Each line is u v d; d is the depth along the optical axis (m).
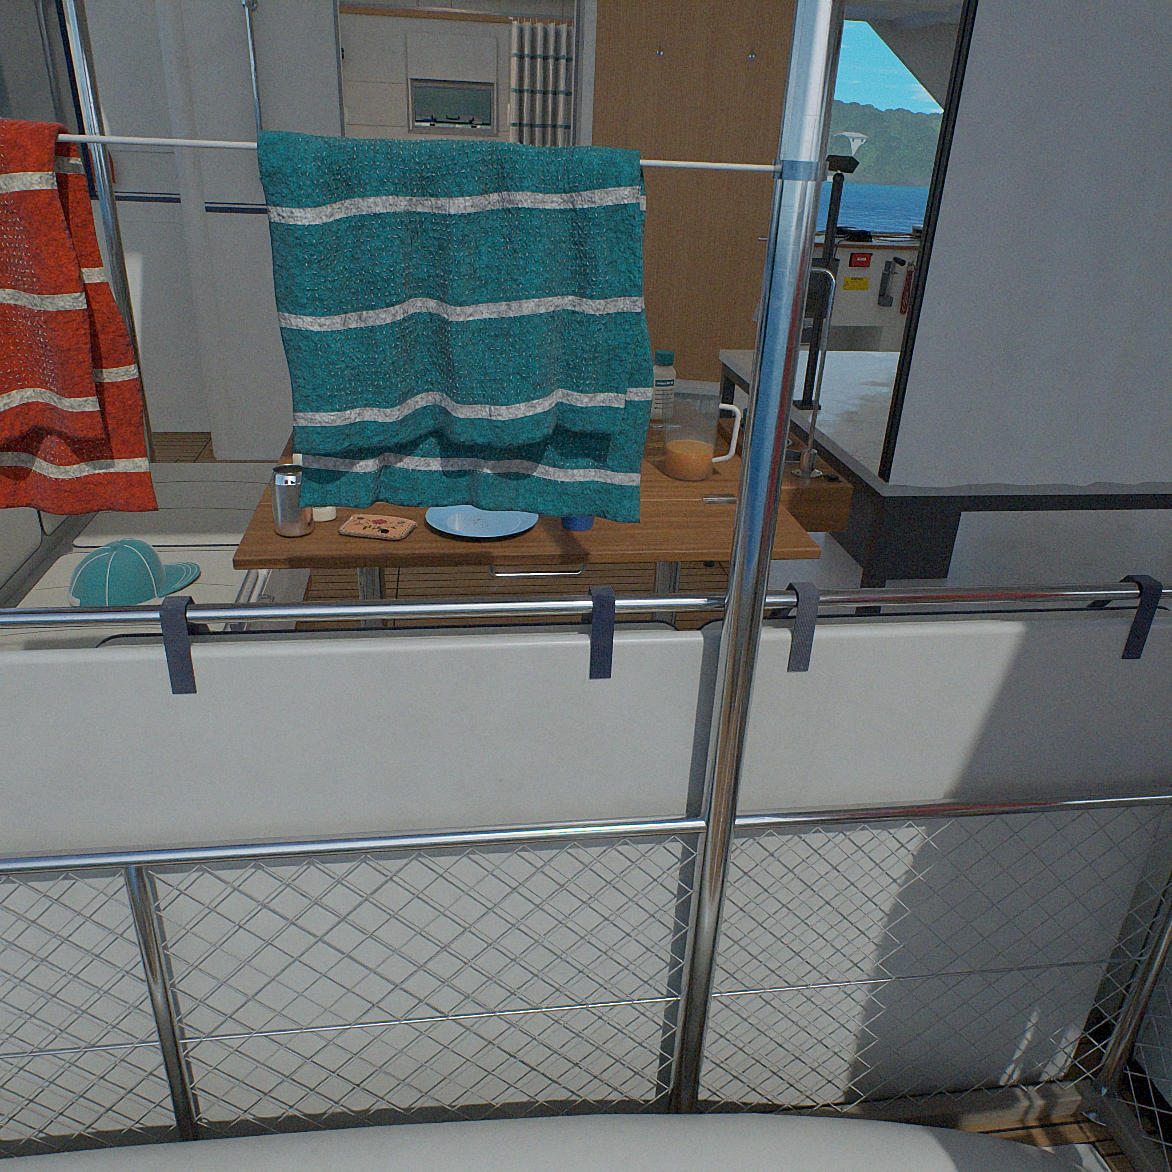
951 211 1.746
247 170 3.795
